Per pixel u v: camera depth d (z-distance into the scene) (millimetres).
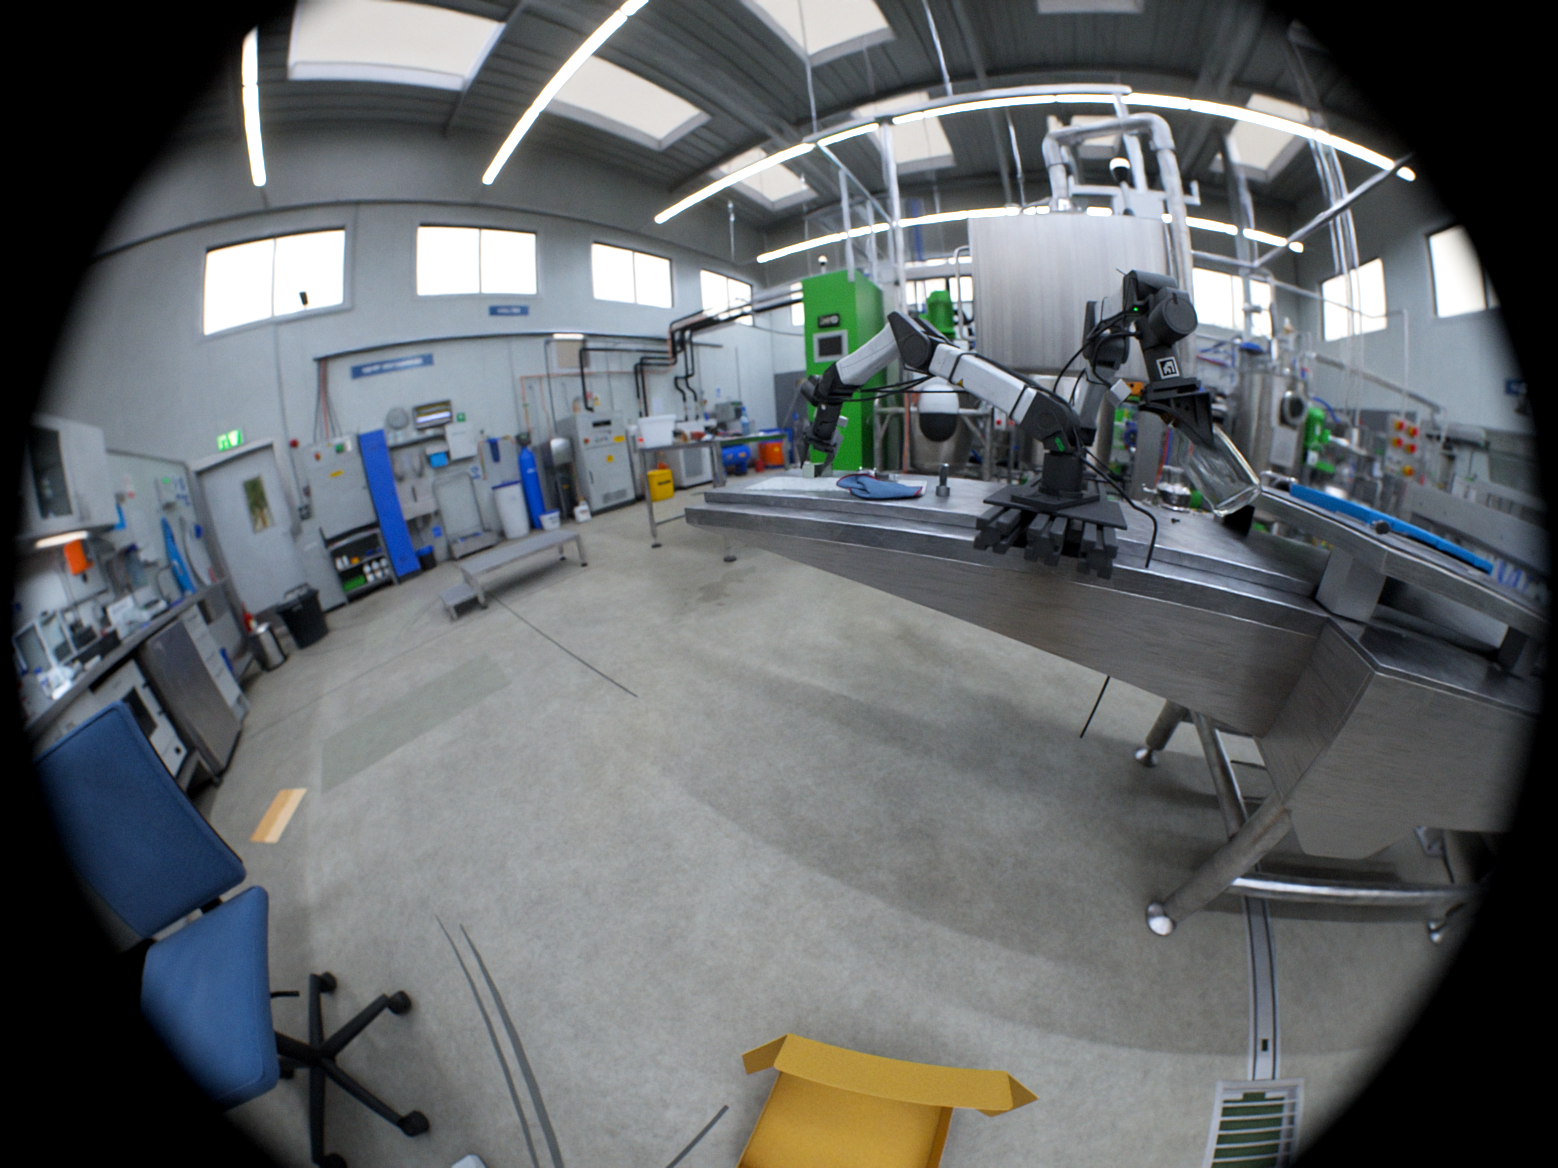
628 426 5604
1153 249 499
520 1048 348
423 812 872
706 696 1511
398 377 2903
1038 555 374
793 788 1082
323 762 934
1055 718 1199
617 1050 400
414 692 1481
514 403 4328
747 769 1160
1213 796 693
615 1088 323
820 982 564
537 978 512
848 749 1213
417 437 3344
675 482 6597
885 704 1401
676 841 916
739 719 1381
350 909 475
